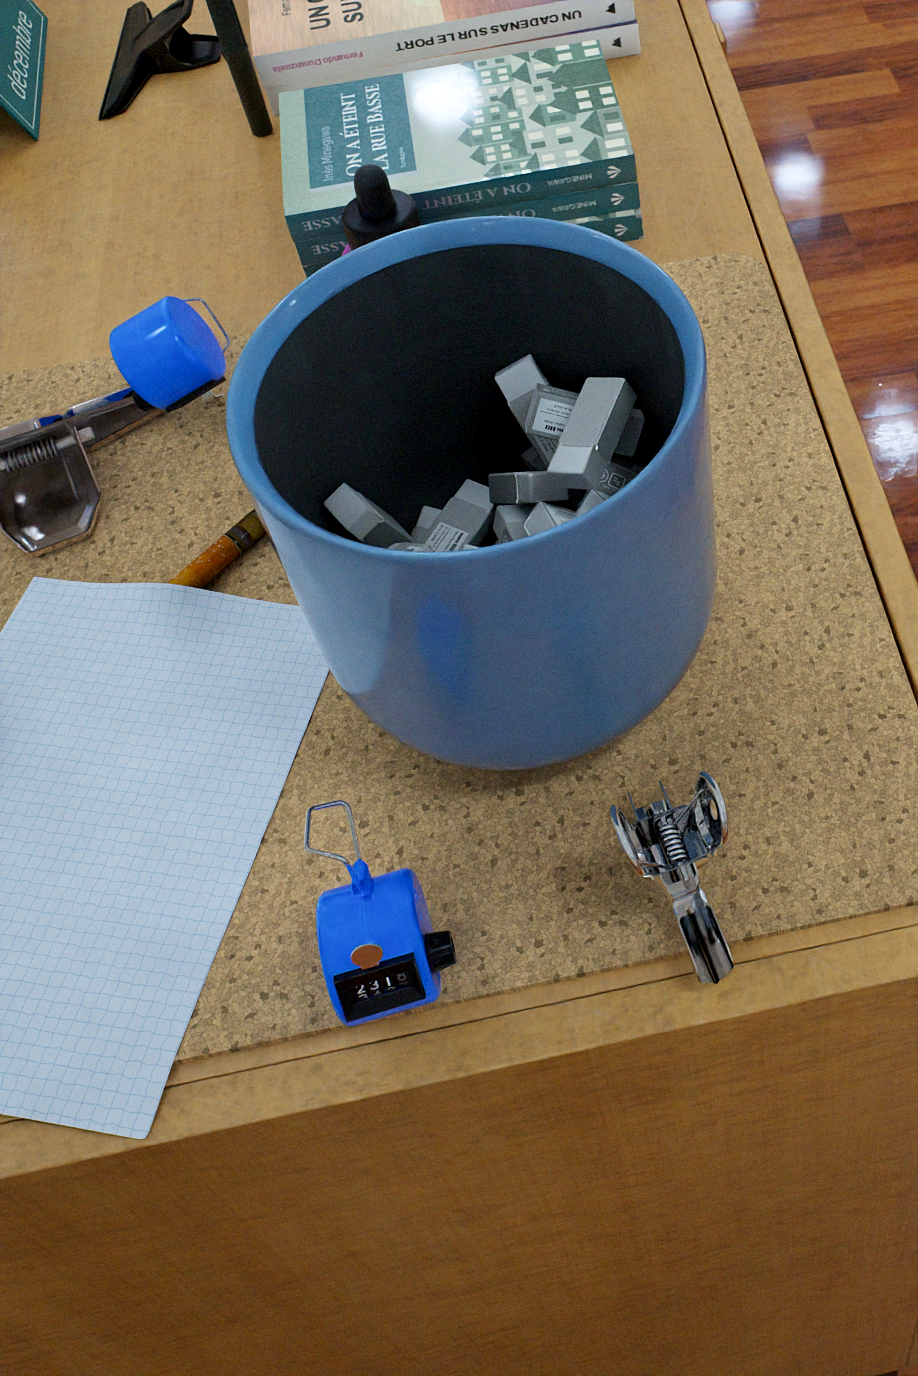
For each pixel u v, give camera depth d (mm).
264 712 587
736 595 616
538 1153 560
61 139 869
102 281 779
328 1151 515
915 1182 693
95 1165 483
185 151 855
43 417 631
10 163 855
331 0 879
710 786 486
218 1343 656
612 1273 702
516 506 573
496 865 538
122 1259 553
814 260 1971
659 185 813
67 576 640
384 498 598
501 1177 571
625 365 564
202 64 913
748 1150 608
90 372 727
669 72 887
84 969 518
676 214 795
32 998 512
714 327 728
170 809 559
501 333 574
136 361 659
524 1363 797
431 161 749
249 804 559
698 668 593
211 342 691
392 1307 670
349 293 531
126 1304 592
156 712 589
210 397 697
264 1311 636
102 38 943
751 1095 560
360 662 493
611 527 449
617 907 525
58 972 518
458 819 552
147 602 620
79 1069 494
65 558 647
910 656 595
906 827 541
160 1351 648
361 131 770
